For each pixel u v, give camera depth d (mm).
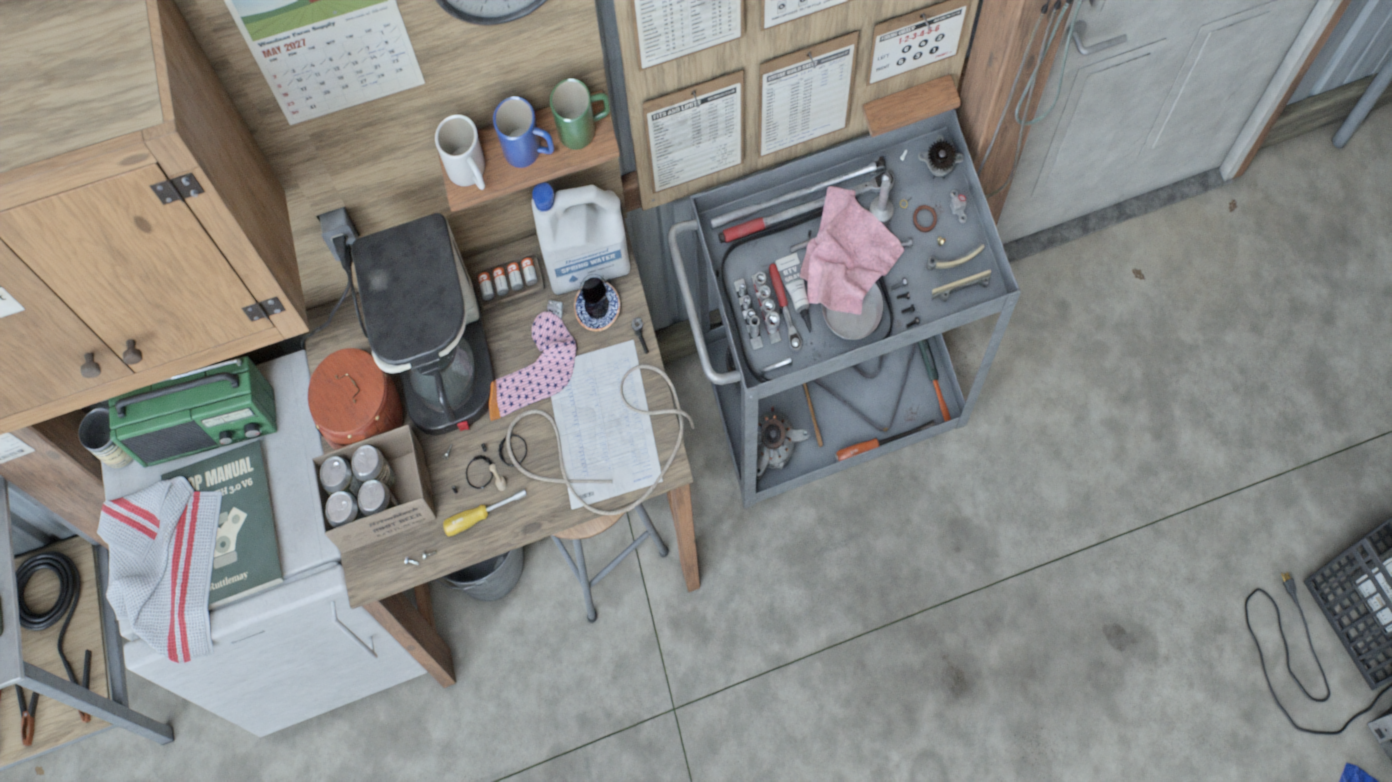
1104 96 3358
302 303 2410
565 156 2534
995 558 3631
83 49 1897
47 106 1866
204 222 2044
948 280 3018
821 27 2667
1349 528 3666
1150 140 3684
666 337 3684
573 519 2725
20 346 2146
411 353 2480
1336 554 3641
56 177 1848
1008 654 3545
